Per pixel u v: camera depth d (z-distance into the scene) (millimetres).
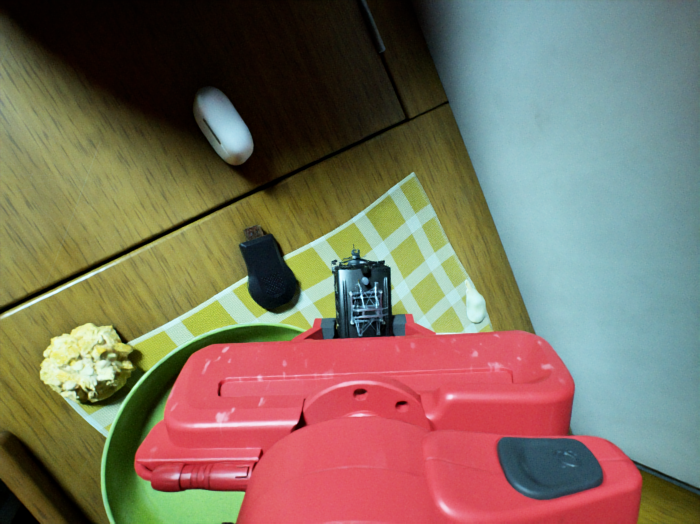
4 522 440
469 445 127
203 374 209
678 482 421
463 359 205
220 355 226
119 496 279
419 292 399
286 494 111
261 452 176
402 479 110
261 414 176
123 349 280
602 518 115
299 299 347
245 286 327
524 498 111
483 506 106
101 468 265
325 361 213
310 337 259
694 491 410
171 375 300
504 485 114
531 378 182
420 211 393
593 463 121
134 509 289
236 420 175
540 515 108
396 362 207
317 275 352
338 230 358
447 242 409
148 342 299
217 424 174
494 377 193
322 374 202
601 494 113
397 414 176
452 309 417
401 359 209
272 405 181
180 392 196
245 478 161
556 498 112
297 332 321
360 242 368
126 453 286
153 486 164
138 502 293
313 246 349
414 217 391
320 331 268
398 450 120
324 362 212
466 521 102
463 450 124
